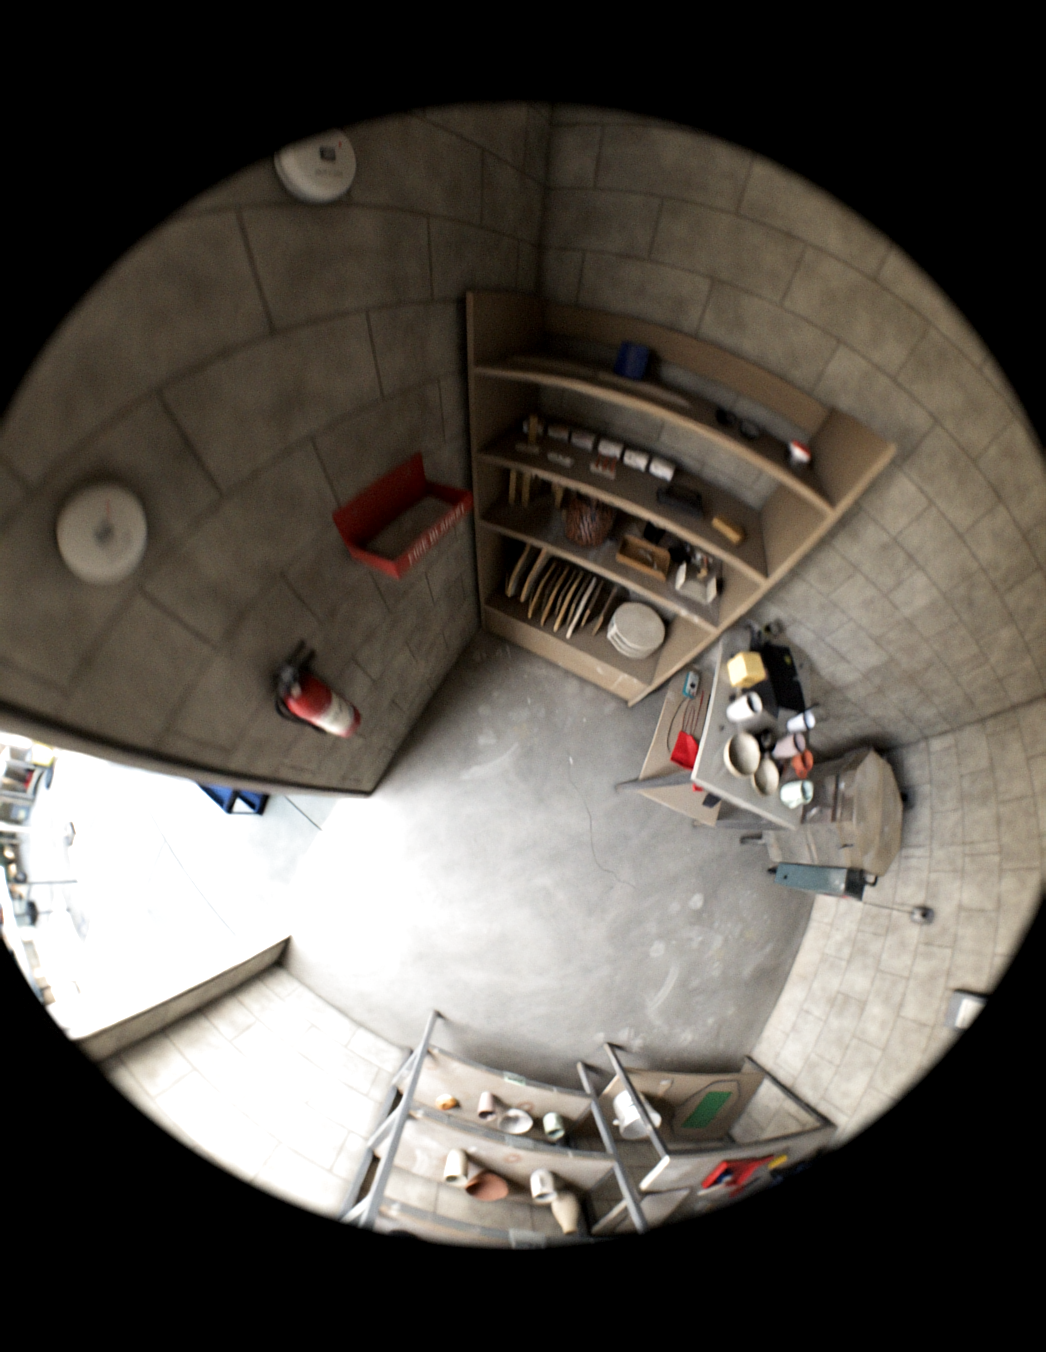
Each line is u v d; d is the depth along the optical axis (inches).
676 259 11.35
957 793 20.06
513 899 48.45
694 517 28.59
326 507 19.95
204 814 47.23
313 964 37.53
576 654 61.93
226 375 7.29
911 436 10.42
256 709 21.94
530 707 65.15
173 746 14.05
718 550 26.72
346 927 42.66
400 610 38.42
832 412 15.24
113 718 8.97
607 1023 35.86
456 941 43.98
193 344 4.65
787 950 39.39
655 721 65.18
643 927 45.88
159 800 45.61
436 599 46.18
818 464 18.30
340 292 8.40
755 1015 32.14
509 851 52.52
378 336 13.11
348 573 26.43
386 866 49.35
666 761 53.57
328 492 19.27
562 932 45.71
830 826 30.90
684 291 14.27
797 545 21.04
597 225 10.61
